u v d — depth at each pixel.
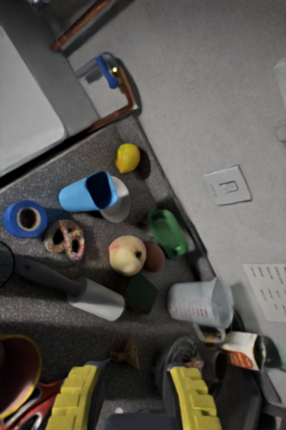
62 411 0.147
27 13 0.636
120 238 0.627
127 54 0.627
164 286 0.778
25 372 0.417
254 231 0.725
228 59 0.545
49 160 0.658
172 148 0.700
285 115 0.552
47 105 0.646
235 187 0.664
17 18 0.617
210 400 0.156
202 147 0.662
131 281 0.645
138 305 0.651
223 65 0.553
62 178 0.588
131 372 0.654
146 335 0.703
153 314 0.731
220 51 0.544
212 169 0.682
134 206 0.733
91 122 0.721
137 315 0.690
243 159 0.634
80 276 0.587
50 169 0.571
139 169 0.760
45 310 0.525
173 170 0.734
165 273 0.788
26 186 0.530
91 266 0.610
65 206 0.566
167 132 0.682
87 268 0.602
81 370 0.175
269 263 0.758
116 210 0.677
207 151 0.662
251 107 0.570
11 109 0.697
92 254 0.616
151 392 0.691
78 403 0.150
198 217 0.782
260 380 1.041
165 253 0.750
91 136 0.704
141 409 0.662
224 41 0.533
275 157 0.601
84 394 0.157
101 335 0.607
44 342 0.517
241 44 0.524
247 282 0.833
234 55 0.537
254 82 0.545
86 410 0.147
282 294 0.796
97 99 0.723
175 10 0.543
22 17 0.626
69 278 0.568
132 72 0.643
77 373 0.172
